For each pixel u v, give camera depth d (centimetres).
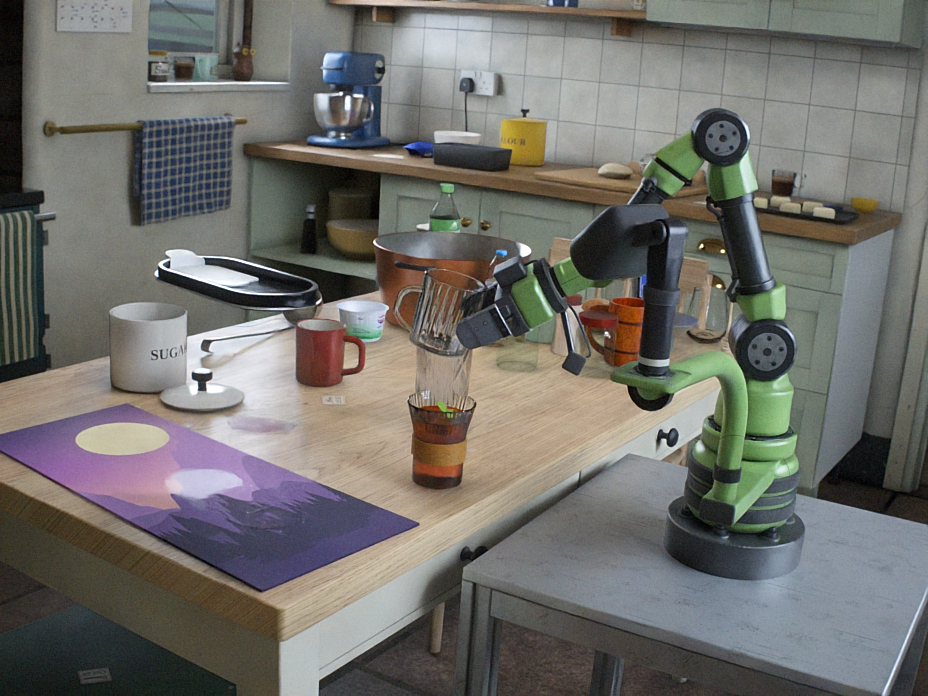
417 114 433.0
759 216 304.6
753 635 120.6
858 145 344.2
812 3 314.7
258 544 120.0
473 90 412.7
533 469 148.4
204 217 395.2
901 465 354.8
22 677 143.3
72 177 342.0
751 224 129.7
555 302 133.2
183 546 118.0
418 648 247.3
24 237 293.7
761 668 115.8
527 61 402.7
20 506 129.4
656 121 380.3
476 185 352.5
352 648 126.1
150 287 380.1
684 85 372.2
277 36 416.3
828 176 351.5
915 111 332.2
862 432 361.8
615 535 144.7
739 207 129.1
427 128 431.7
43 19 319.6
